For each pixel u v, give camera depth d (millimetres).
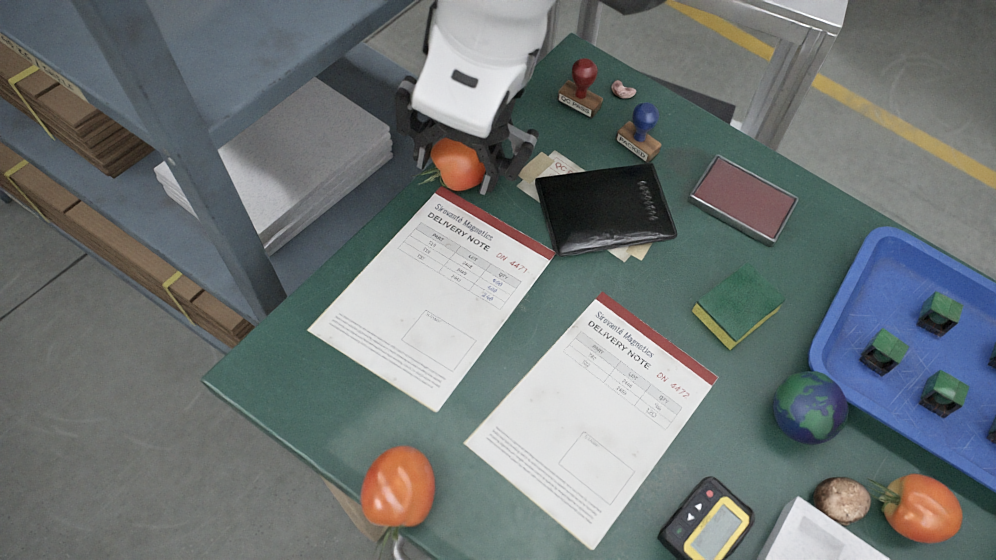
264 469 1351
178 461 1336
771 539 646
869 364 751
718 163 857
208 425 1375
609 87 908
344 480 633
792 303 790
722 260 804
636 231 795
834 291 806
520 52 572
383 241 754
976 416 752
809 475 697
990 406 760
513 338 722
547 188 802
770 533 664
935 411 737
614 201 807
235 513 1307
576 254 776
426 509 594
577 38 942
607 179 820
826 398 662
